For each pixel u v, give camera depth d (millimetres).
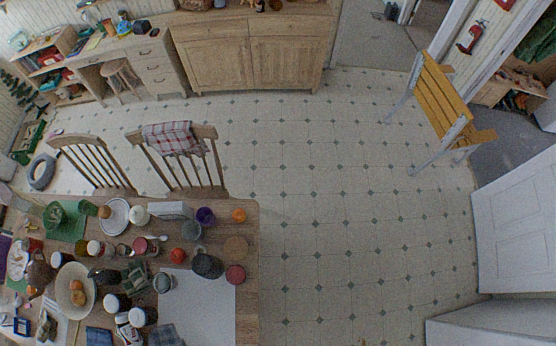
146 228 899
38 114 2107
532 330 575
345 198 1751
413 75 1533
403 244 1598
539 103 2012
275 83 2008
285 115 2064
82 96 2130
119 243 865
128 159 1873
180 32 1452
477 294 1395
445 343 1045
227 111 2081
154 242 824
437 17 3116
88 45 1522
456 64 1865
